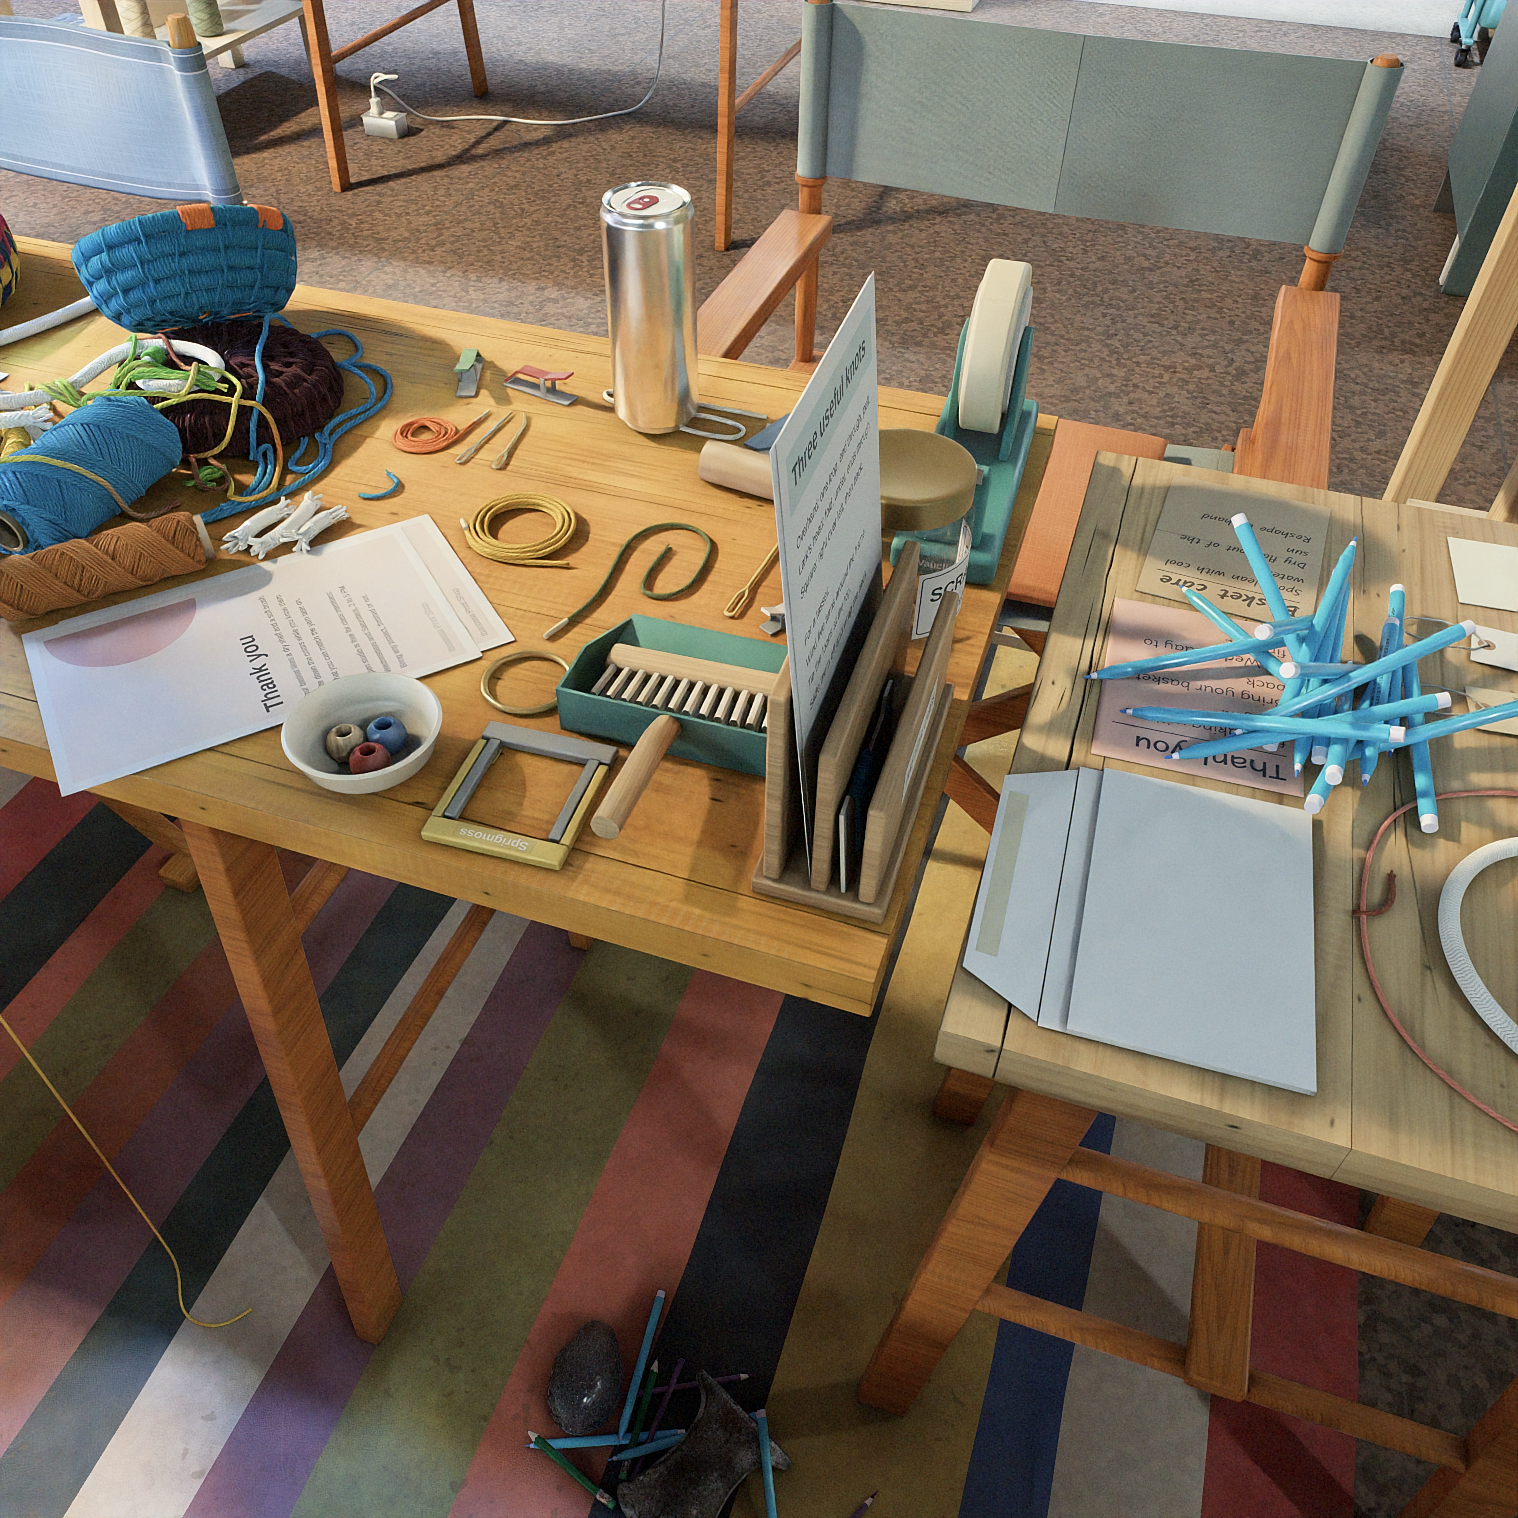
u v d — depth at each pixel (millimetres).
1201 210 1250
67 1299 1190
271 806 608
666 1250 1228
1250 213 1239
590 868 583
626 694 640
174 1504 1069
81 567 695
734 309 1221
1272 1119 517
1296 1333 1177
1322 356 1165
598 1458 1097
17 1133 1309
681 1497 1063
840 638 551
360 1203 1051
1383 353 2531
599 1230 1241
